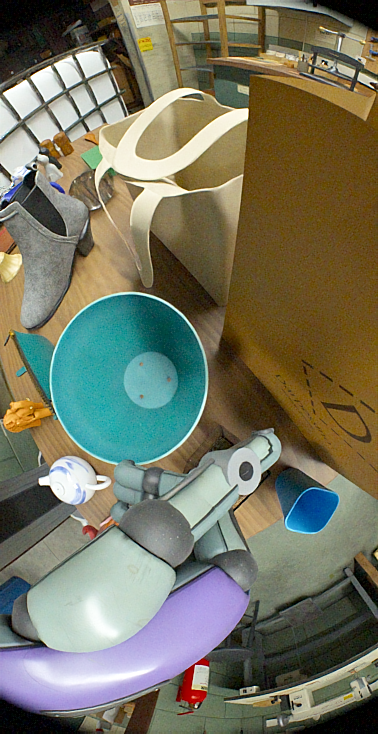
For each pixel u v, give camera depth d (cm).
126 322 27.8
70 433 21.4
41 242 25.4
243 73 42.7
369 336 6.3
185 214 22.7
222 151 20.6
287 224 6.2
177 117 17.8
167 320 25.7
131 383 32.9
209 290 32.0
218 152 21.2
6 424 27.4
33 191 18.3
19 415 26.8
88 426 24.8
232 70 43.3
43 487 71.5
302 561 88.3
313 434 23.7
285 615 71.9
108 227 37.3
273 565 90.7
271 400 30.6
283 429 30.0
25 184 19.2
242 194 6.7
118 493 9.8
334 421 14.9
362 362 7.7
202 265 28.7
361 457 13.5
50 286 32.3
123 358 32.2
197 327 33.0
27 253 25.6
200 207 18.0
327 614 68.5
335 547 86.3
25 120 31.6
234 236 16.7
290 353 14.6
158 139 20.7
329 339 9.1
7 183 49.0
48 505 67.3
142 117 13.6
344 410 12.1
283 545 92.1
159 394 32.2
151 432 27.4
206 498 5.7
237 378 31.6
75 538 106.5
